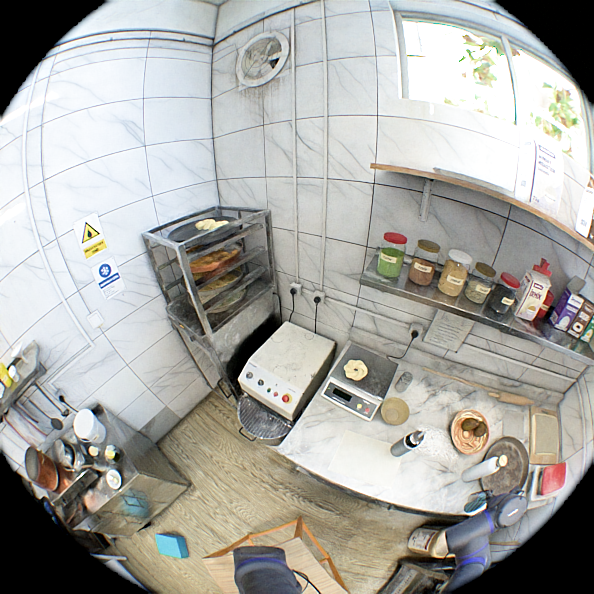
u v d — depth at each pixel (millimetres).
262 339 1384
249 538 609
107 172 624
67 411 492
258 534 648
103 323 811
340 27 402
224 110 929
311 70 605
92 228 654
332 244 1039
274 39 561
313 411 868
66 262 558
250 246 1385
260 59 654
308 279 1245
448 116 464
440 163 585
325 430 783
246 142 985
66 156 382
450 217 664
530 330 426
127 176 732
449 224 679
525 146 270
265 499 971
